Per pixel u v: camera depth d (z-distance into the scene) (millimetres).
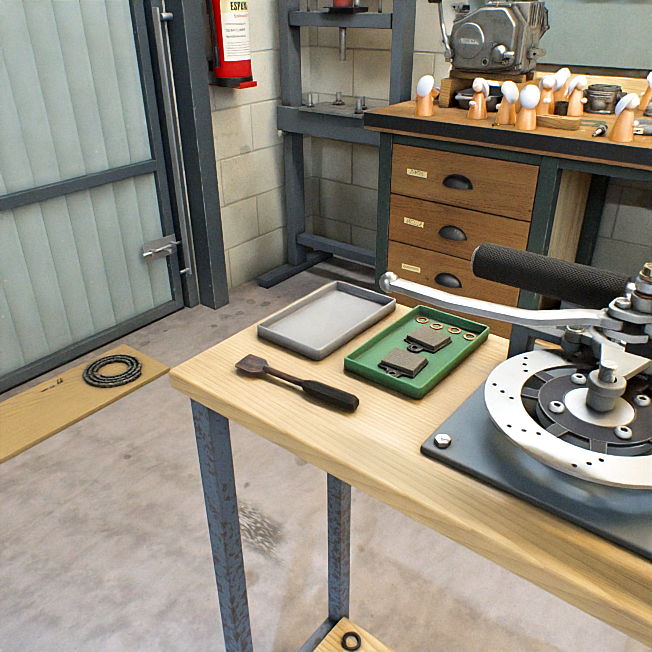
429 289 468
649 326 418
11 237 2039
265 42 2583
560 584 449
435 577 1461
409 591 1428
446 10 2343
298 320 783
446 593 1423
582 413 541
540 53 1872
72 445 1898
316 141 2980
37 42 1921
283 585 1446
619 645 1307
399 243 2151
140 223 2416
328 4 2651
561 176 1758
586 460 487
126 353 2338
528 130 1709
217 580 849
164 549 1542
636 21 1951
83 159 2152
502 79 1932
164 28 2192
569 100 1882
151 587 1445
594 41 2046
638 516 484
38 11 1897
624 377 542
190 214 2530
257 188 2805
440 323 772
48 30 1936
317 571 1480
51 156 2064
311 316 792
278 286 2890
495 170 1827
